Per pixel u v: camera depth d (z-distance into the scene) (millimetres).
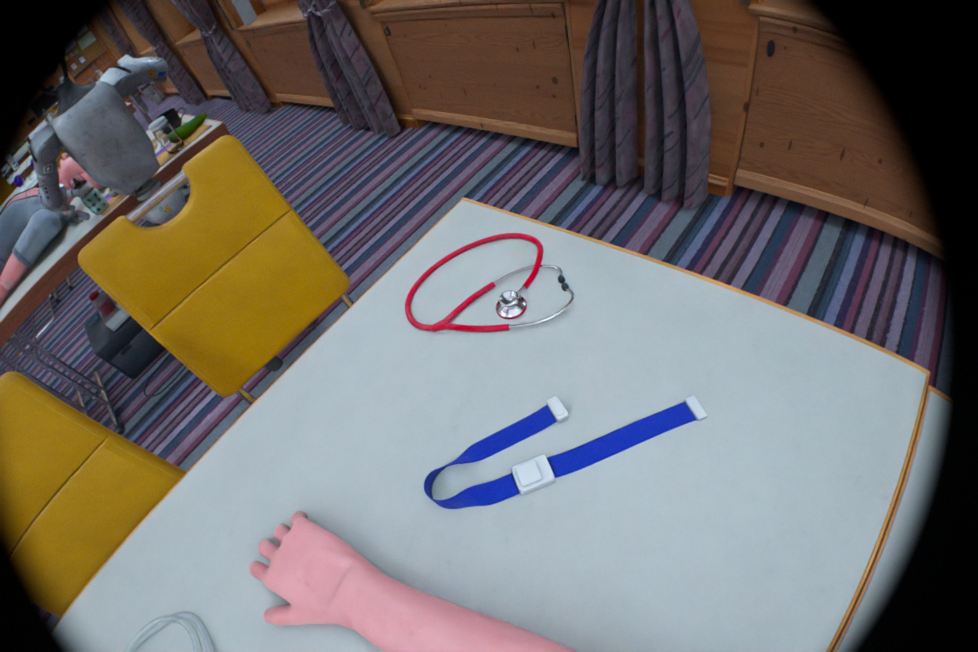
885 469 373
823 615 327
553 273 644
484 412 545
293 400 647
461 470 510
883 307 1182
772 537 379
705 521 406
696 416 461
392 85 2482
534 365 563
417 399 584
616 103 1485
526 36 1678
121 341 1906
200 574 523
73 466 664
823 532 365
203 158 788
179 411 1799
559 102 1830
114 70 1021
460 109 2273
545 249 677
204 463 626
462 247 721
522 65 1804
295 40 2747
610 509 439
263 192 884
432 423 557
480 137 2359
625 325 558
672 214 1642
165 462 796
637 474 451
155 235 783
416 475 522
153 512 601
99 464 694
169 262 816
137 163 1120
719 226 1544
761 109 1290
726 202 1601
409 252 768
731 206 1583
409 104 2517
